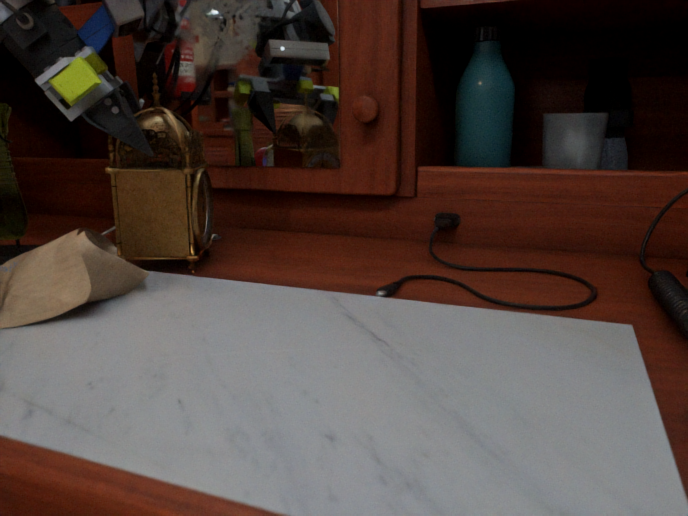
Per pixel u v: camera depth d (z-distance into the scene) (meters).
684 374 0.300
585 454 0.228
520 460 0.224
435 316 0.386
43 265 0.394
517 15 0.622
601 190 0.551
